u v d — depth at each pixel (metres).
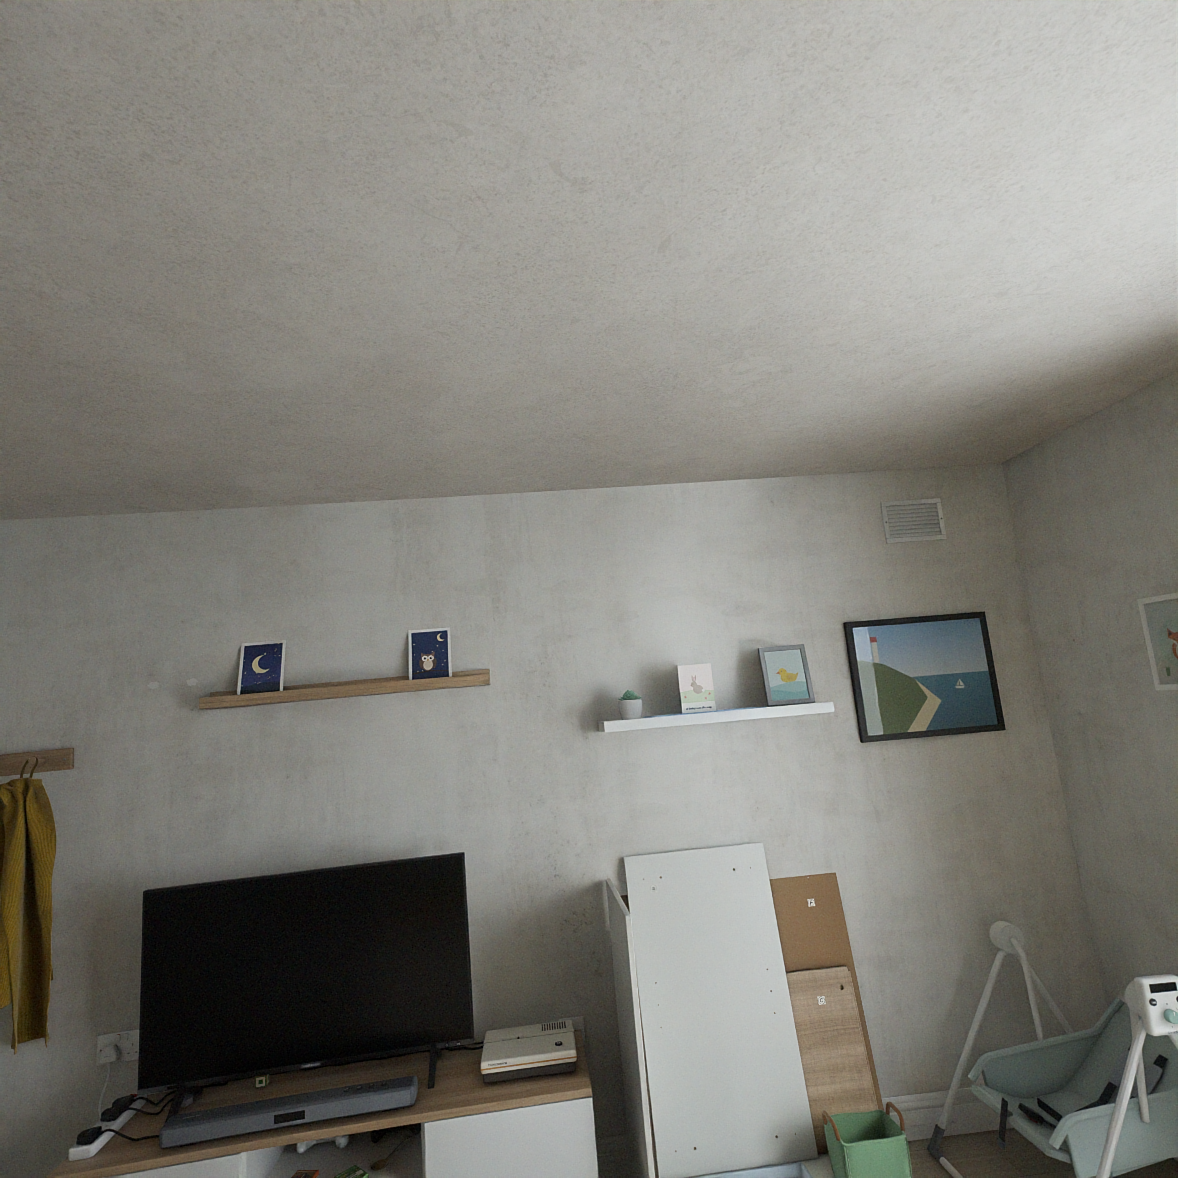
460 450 2.324
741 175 1.232
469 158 1.143
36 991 2.404
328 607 2.678
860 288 1.607
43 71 0.959
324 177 1.158
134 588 2.630
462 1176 2.062
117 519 2.661
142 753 2.548
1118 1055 2.371
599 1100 2.507
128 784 2.529
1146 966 2.516
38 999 2.401
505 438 2.259
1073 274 1.643
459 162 1.149
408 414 2.029
